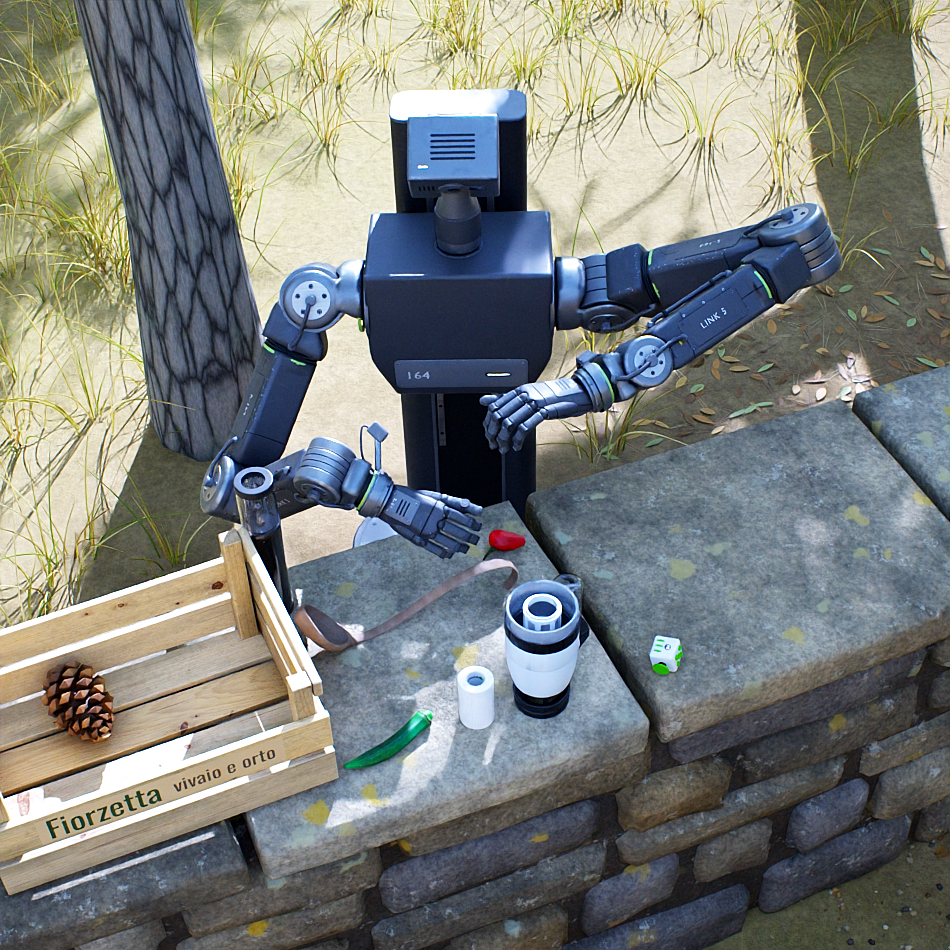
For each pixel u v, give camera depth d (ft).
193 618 6.643
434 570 7.059
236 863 5.971
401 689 6.566
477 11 15.347
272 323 7.314
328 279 7.241
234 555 6.391
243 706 6.477
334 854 6.152
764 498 7.331
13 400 10.938
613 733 6.381
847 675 6.814
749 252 6.797
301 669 5.928
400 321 7.266
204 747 6.325
